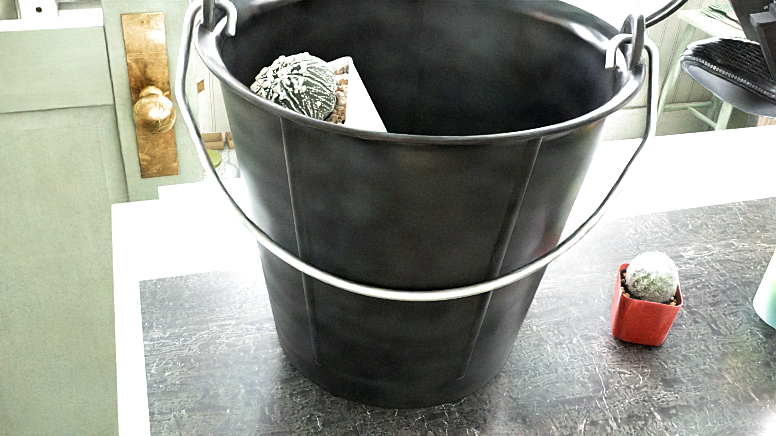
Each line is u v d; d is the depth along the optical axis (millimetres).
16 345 1178
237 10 572
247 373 619
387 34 674
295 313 569
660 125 2950
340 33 659
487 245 488
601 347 671
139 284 703
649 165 963
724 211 877
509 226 480
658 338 669
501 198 462
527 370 642
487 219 471
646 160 974
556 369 645
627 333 673
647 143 513
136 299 688
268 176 492
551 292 732
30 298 1140
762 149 1022
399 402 591
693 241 821
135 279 712
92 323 1200
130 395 594
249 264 742
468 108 691
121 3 951
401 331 533
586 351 666
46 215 1076
